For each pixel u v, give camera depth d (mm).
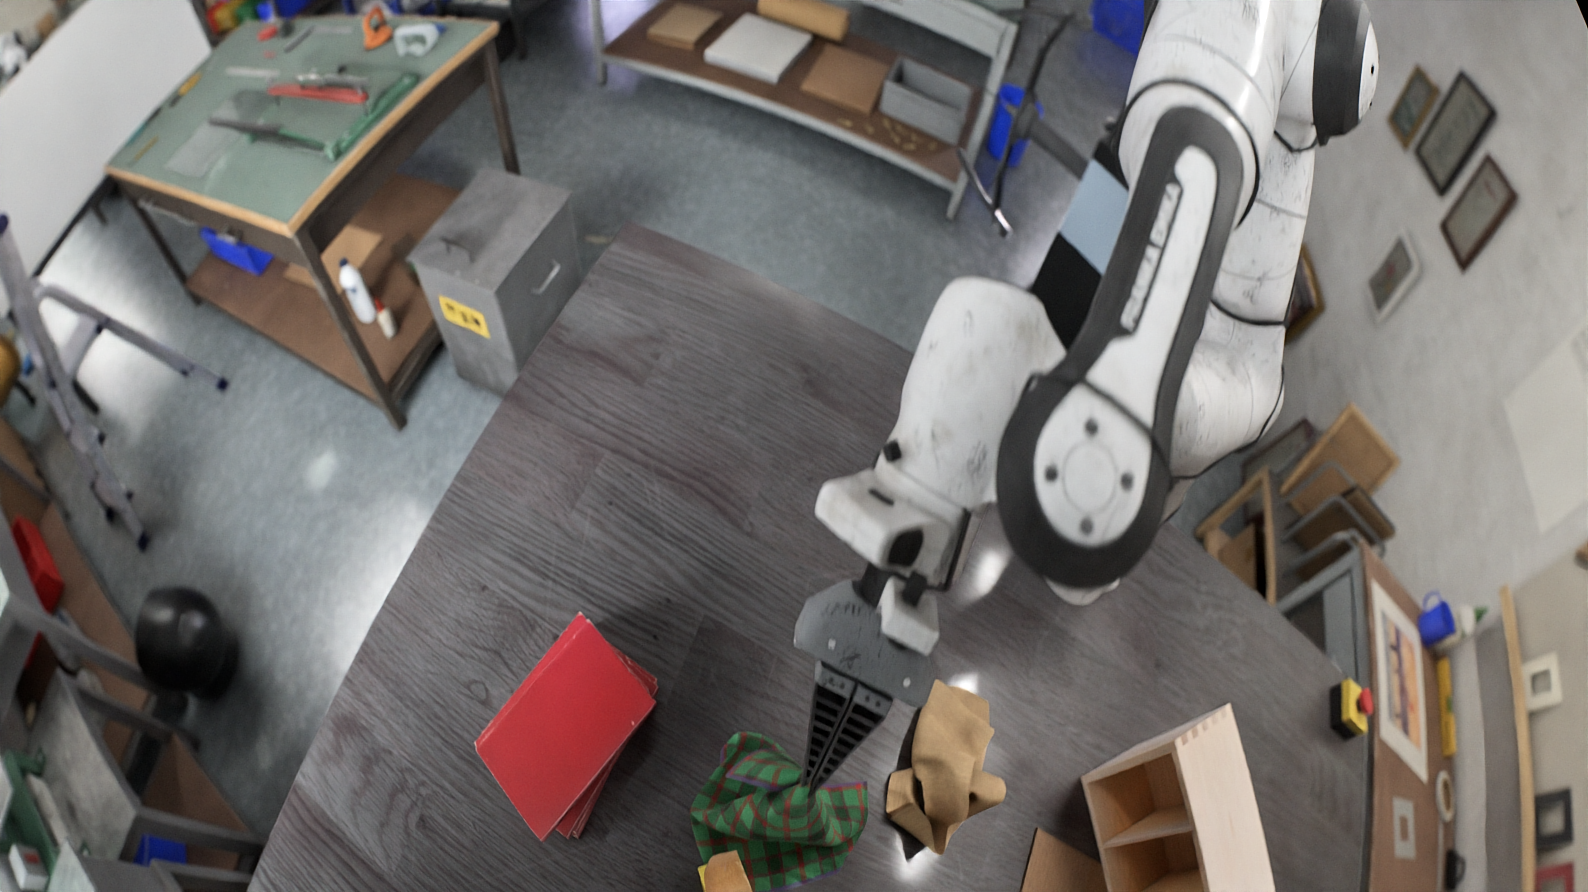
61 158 1361
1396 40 928
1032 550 289
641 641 743
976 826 668
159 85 1672
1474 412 744
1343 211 1440
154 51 1561
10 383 1895
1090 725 708
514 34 2708
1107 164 1378
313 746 685
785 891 646
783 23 2652
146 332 2197
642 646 741
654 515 801
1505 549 605
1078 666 736
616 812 673
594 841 662
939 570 391
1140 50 272
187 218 1486
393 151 1442
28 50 1192
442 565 773
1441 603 738
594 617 752
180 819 1060
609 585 767
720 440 842
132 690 1450
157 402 2029
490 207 1632
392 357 1875
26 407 2093
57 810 862
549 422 850
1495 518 650
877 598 426
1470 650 700
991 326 341
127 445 1954
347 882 630
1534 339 479
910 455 385
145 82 1596
